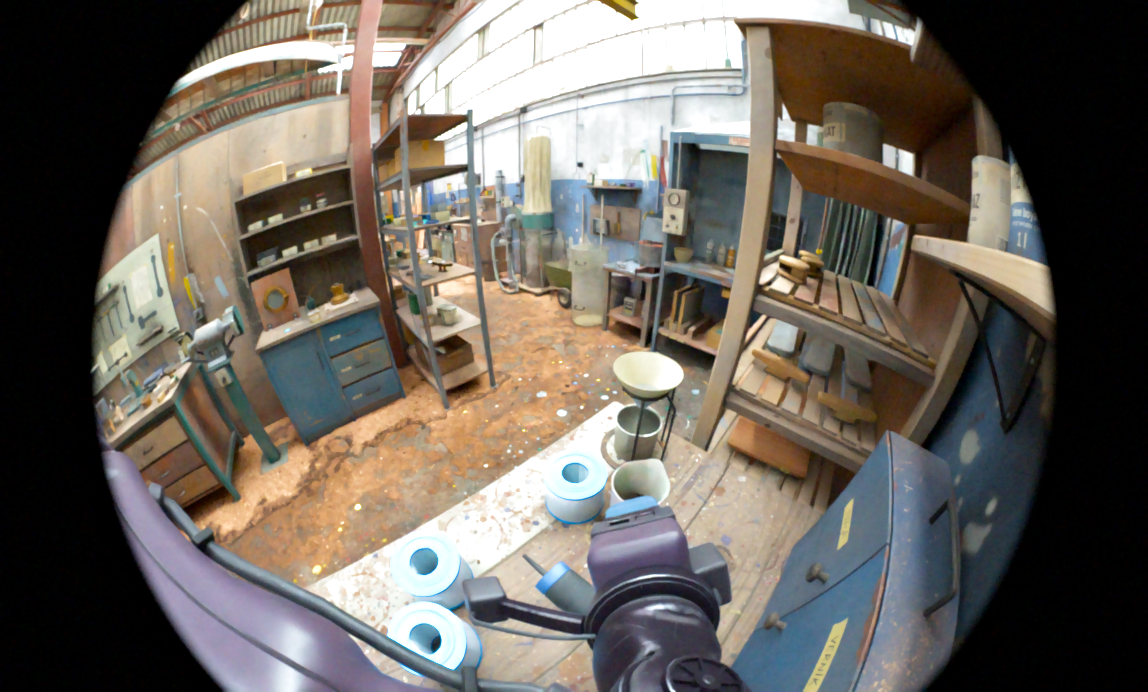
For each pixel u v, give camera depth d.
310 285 1.668
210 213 0.837
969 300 0.130
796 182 0.763
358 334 1.678
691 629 0.087
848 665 0.071
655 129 2.477
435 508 1.358
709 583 0.130
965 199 0.175
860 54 0.172
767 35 0.249
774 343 0.791
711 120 2.064
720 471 0.582
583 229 3.633
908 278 0.547
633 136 2.674
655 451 0.642
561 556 0.437
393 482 1.462
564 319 3.368
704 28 1.707
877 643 0.067
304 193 1.370
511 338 2.971
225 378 0.984
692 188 2.272
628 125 2.647
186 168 0.504
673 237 2.316
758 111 0.349
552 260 4.297
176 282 0.753
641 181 2.860
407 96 6.471
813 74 0.334
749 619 0.307
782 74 0.398
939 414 0.266
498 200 4.457
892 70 0.149
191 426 0.741
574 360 2.630
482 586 0.146
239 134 0.754
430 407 2.025
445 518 0.484
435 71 5.091
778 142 0.356
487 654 0.284
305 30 1.980
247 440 1.453
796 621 0.197
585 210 3.536
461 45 4.070
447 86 4.991
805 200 1.720
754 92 0.334
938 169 0.269
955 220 0.199
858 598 0.124
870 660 0.059
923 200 0.230
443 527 0.467
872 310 0.469
